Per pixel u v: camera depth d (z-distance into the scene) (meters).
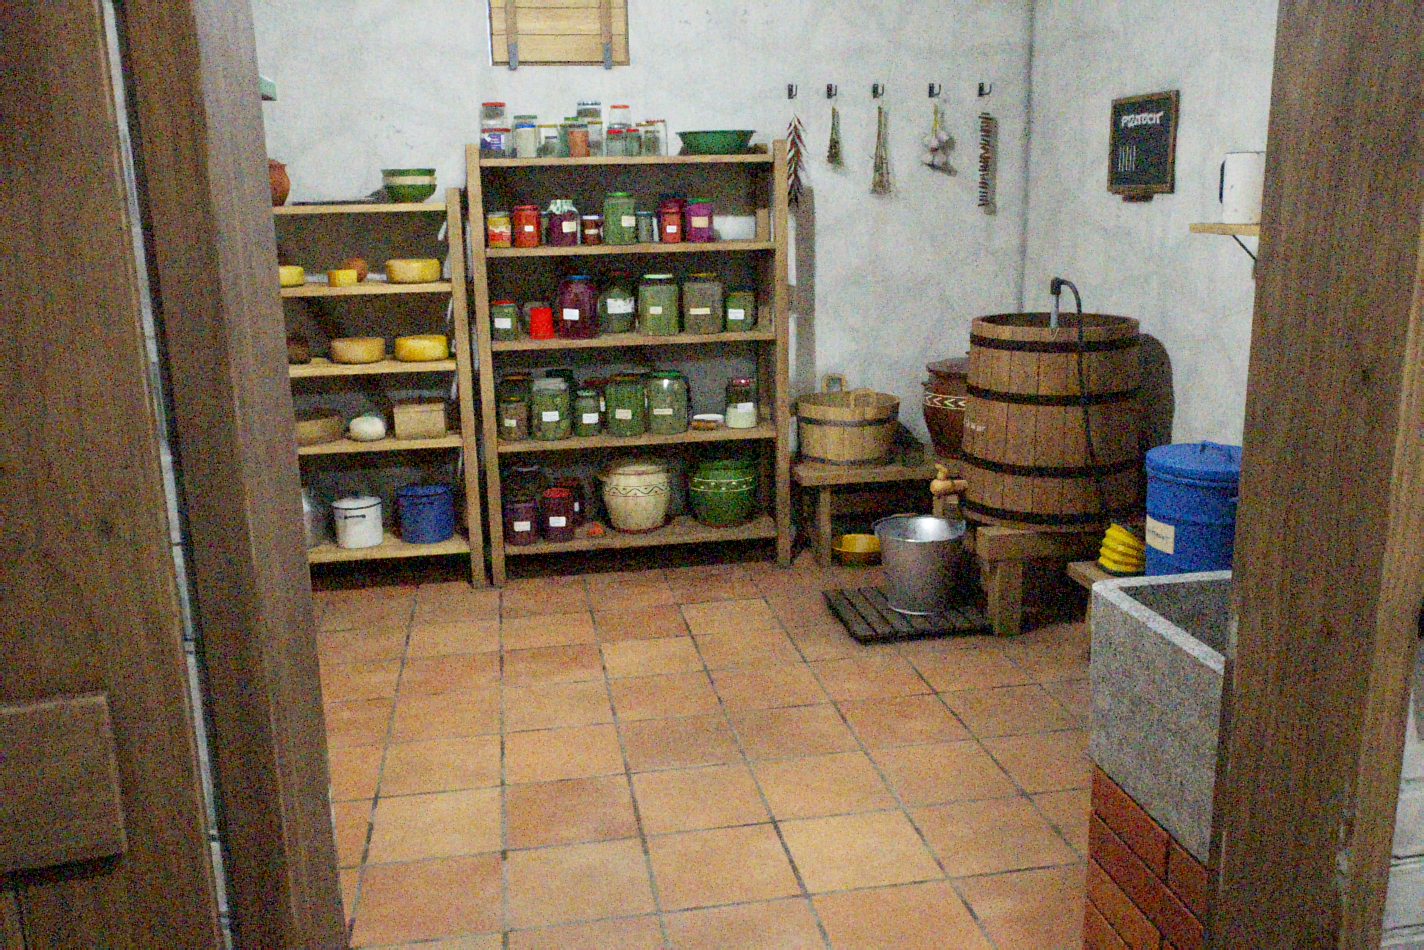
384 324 4.479
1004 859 2.559
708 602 4.187
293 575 1.055
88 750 0.832
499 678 3.571
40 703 0.820
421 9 4.261
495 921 2.380
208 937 0.904
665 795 2.860
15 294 0.775
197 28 0.825
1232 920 1.346
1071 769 2.944
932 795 2.832
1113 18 4.037
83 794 0.838
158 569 0.837
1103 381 3.652
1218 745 1.353
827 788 2.876
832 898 2.432
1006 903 2.403
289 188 4.125
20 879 0.853
